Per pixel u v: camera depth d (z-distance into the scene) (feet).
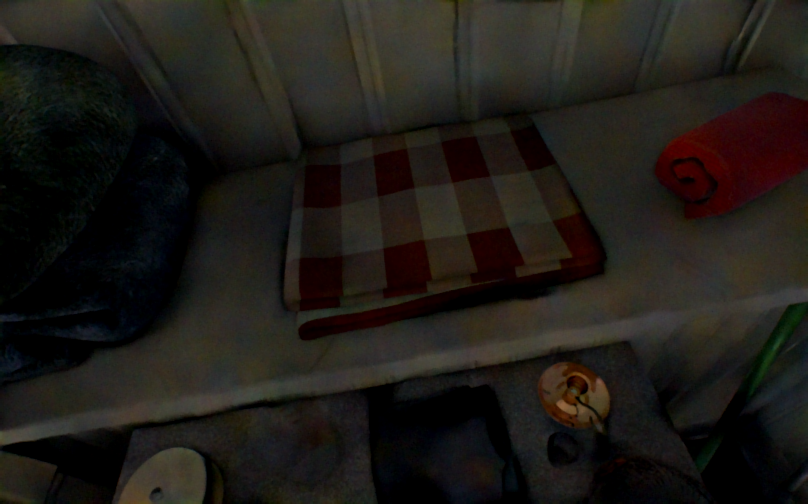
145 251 0.913
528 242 0.803
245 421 2.622
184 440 2.600
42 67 0.845
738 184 0.783
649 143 1.080
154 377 0.846
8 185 0.672
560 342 0.822
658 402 2.347
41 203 0.687
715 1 1.064
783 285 0.778
